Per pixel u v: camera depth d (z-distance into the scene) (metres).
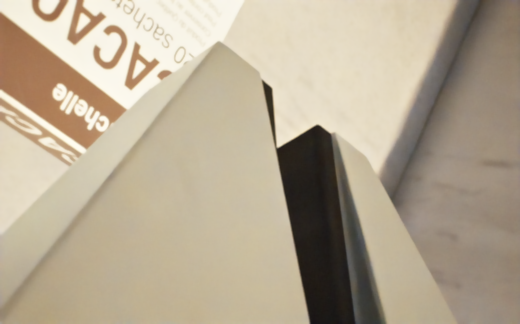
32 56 0.401
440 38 0.948
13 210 0.633
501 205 0.827
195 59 0.062
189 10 0.462
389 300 0.061
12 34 0.393
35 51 0.402
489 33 0.952
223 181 0.051
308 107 0.824
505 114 0.880
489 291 0.788
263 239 0.051
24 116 0.411
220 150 0.053
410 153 0.933
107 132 0.060
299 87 0.813
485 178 0.855
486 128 0.887
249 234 0.050
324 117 0.839
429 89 0.944
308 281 0.062
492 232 0.818
